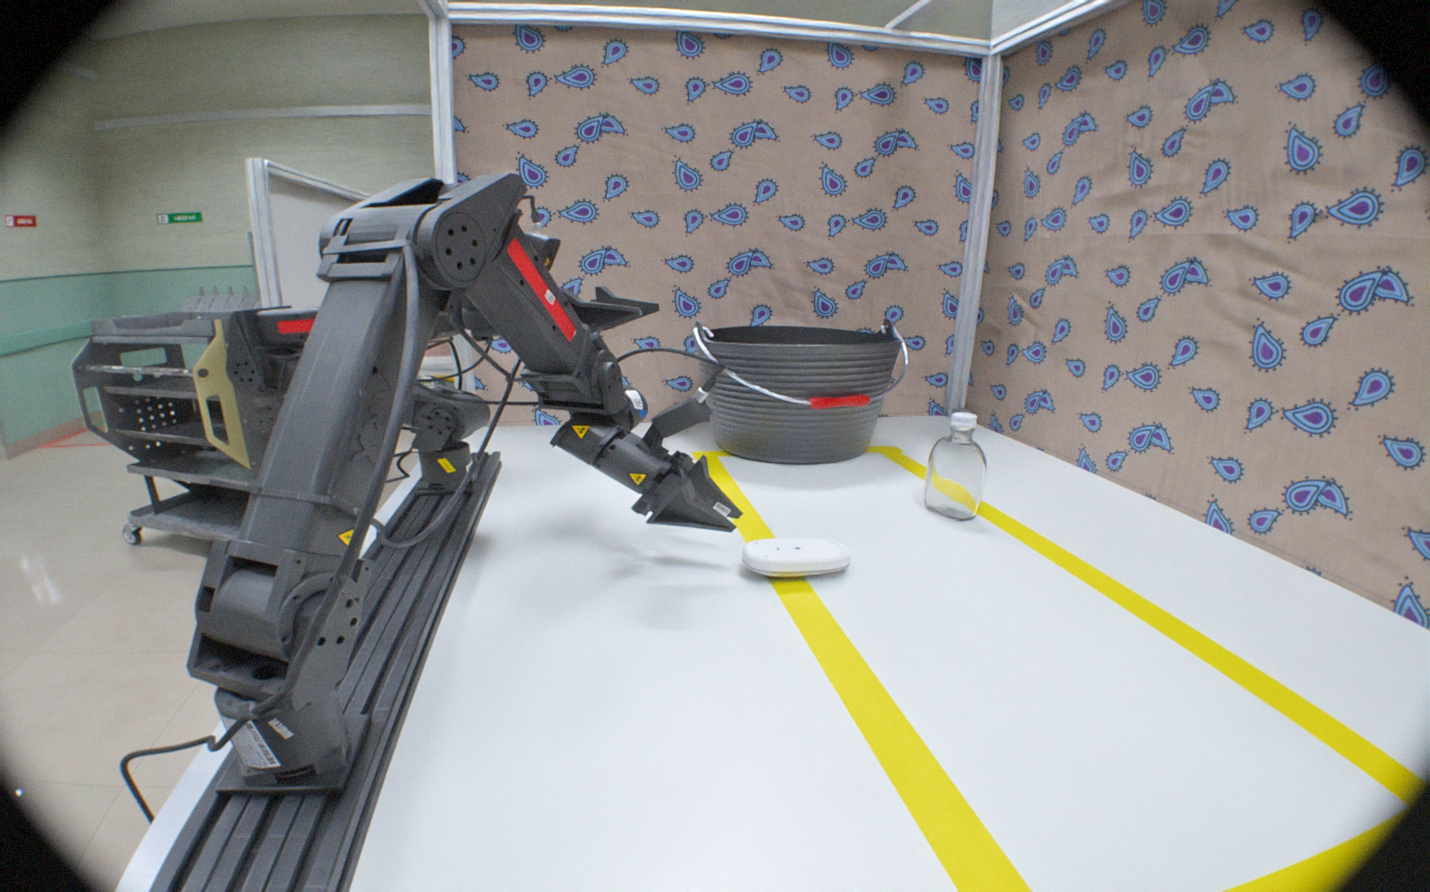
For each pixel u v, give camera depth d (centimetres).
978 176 126.3
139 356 485.4
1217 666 52.6
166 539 255.3
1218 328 80.9
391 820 36.8
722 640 57.2
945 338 139.6
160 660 174.2
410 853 34.5
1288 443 72.3
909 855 35.2
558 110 112.7
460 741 44.0
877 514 87.0
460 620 59.6
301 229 217.3
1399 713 44.2
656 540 77.8
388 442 25.1
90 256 436.6
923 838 36.4
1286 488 72.7
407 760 41.9
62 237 402.9
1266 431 75.1
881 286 133.4
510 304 51.9
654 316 128.2
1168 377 89.6
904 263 132.5
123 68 409.8
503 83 109.6
